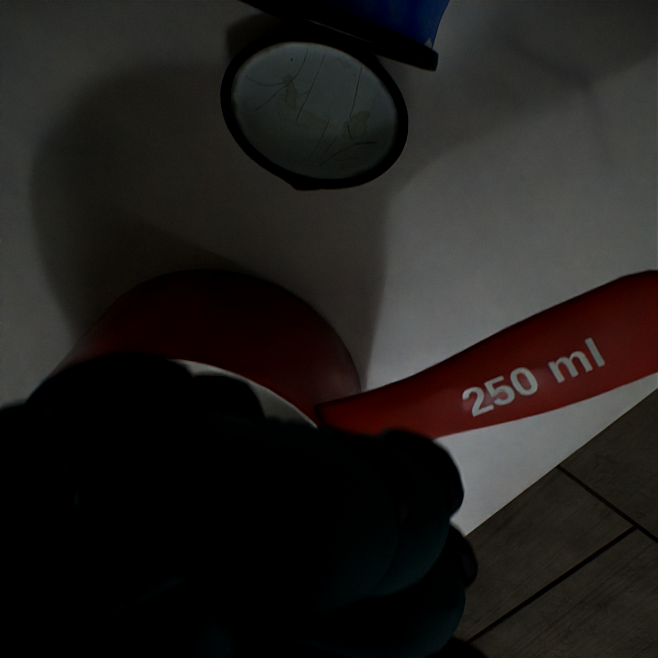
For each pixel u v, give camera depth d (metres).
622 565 1.577
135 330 0.258
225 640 0.107
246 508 0.069
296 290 0.291
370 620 0.097
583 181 0.263
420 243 0.278
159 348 0.248
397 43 0.215
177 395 0.077
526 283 0.282
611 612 1.638
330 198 0.273
